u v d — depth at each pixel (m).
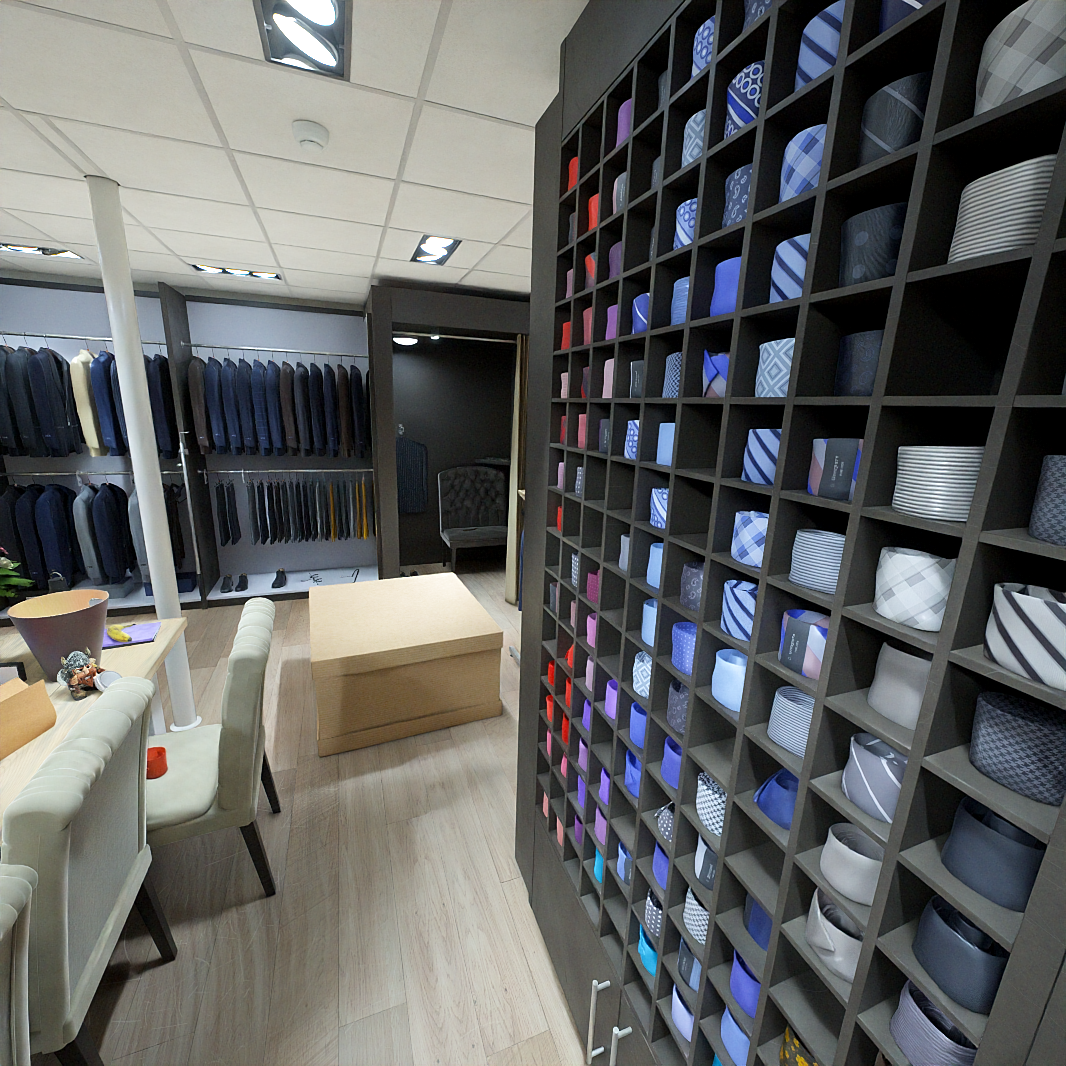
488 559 5.867
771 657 0.673
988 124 0.412
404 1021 1.465
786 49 0.603
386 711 2.631
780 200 0.619
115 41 1.277
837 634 0.562
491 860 1.992
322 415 4.413
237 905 1.782
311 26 1.201
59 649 1.694
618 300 0.951
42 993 1.057
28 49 1.319
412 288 3.940
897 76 0.528
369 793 2.311
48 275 3.848
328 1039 1.418
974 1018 0.469
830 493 0.572
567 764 1.314
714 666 0.807
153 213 2.489
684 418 0.802
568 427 1.198
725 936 0.810
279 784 2.346
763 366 0.660
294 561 4.926
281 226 2.615
